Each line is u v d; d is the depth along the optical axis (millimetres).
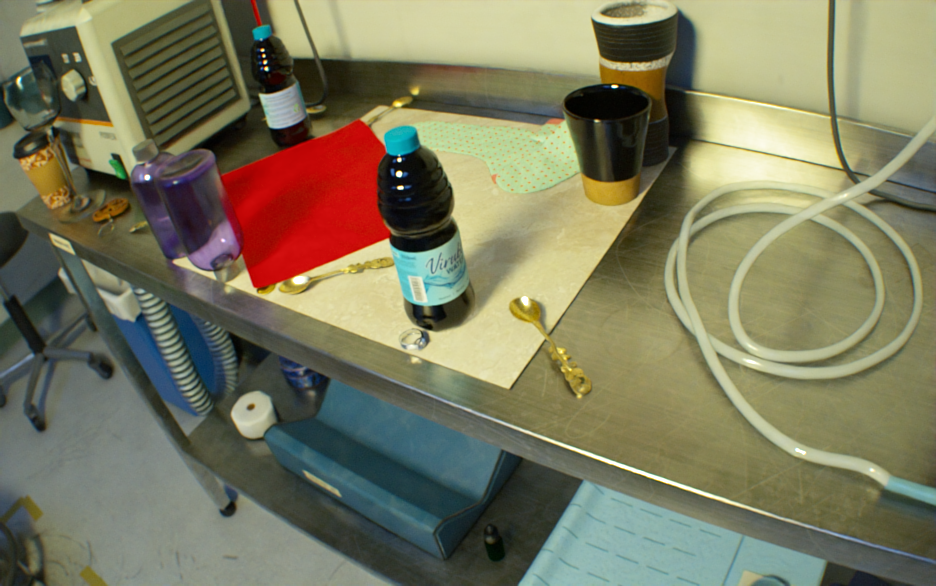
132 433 1711
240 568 1341
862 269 521
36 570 1361
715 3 635
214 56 874
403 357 537
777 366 450
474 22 822
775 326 492
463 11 820
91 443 1699
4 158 1972
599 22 601
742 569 920
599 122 579
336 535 1104
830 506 363
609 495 1079
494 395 491
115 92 768
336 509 1147
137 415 1765
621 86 632
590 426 453
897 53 545
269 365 1472
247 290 640
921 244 530
